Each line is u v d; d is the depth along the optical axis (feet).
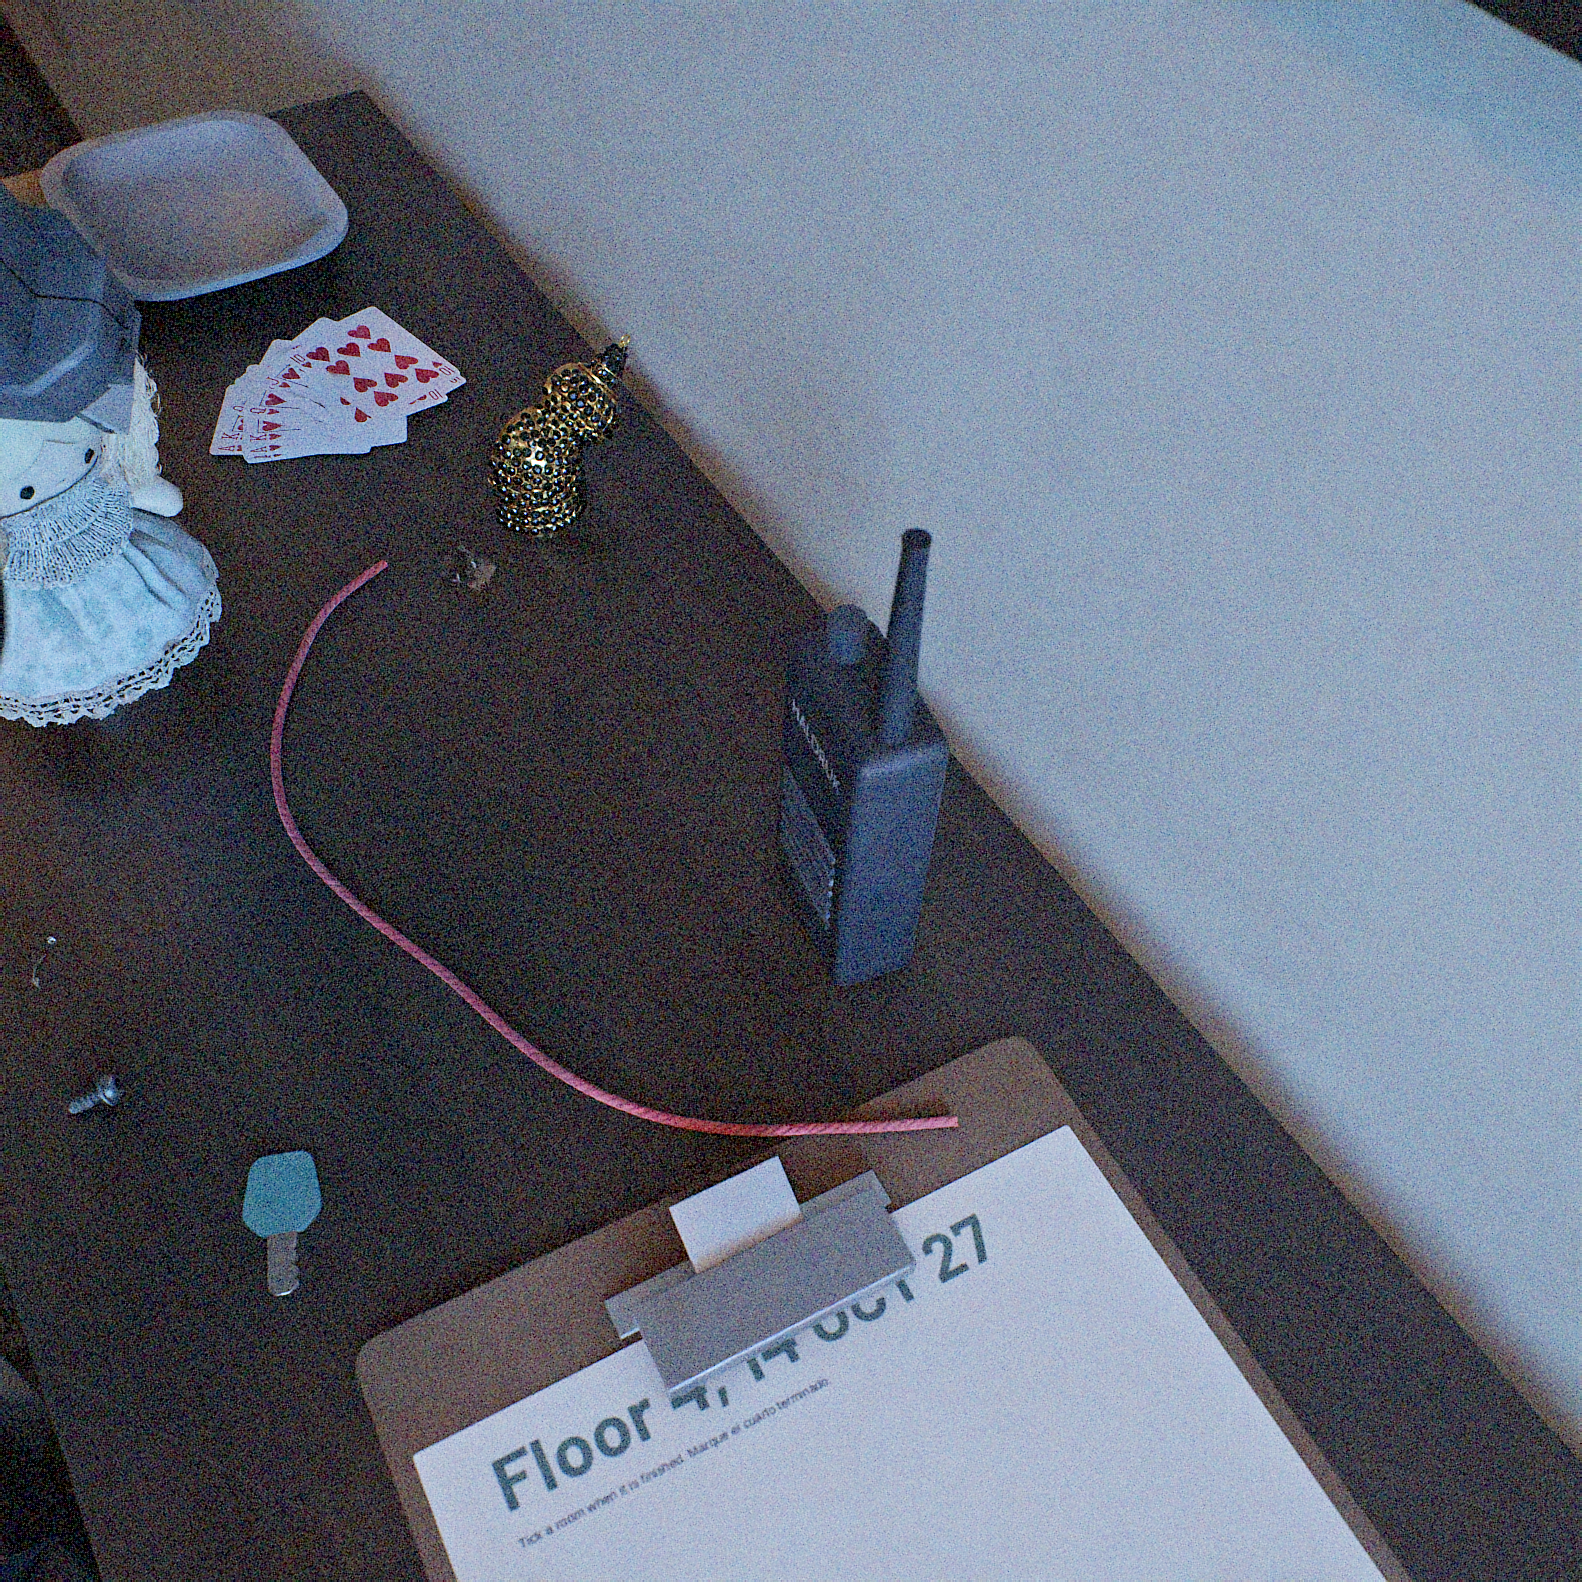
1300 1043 1.673
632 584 2.108
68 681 1.800
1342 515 1.313
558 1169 1.570
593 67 2.208
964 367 1.709
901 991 1.717
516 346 2.435
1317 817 1.499
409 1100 1.613
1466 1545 1.376
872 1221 1.506
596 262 2.481
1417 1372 1.471
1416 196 1.125
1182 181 1.318
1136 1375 1.449
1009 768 1.982
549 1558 1.334
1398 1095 1.563
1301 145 1.196
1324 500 1.324
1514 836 1.291
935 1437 1.408
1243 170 1.255
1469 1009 1.422
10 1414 3.456
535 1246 1.519
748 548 2.161
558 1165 1.573
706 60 1.925
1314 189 1.202
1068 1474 1.392
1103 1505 1.376
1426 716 1.322
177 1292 1.478
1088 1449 1.406
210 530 2.146
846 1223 1.504
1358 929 1.513
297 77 3.554
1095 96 1.366
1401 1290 1.521
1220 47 1.225
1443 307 1.143
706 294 2.187
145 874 1.780
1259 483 1.384
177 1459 1.384
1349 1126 1.657
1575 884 1.255
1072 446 1.598
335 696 1.961
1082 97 1.381
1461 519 1.207
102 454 1.778
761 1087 1.636
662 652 2.029
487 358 2.413
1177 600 1.550
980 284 1.622
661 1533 1.349
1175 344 1.405
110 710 1.837
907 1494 1.376
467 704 1.961
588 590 2.097
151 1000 1.677
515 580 2.105
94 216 2.571
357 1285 1.488
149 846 1.805
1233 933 1.699
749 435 2.250
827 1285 1.464
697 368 2.312
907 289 1.744
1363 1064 1.592
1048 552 1.712
